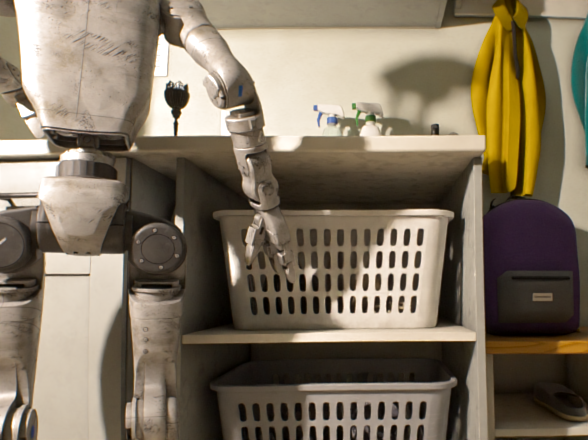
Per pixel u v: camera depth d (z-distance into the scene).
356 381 1.382
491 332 1.232
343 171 1.124
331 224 1.065
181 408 0.980
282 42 1.591
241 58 1.587
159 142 0.961
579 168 1.573
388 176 1.176
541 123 1.563
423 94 1.584
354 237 1.413
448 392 1.065
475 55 1.594
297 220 1.064
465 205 1.100
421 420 1.045
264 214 0.927
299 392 1.040
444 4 1.459
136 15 0.786
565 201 1.565
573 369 1.457
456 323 1.235
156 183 1.113
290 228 1.065
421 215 1.065
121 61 0.775
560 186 1.568
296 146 0.962
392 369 1.388
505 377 1.518
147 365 0.837
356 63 1.589
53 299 0.972
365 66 1.588
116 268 0.969
